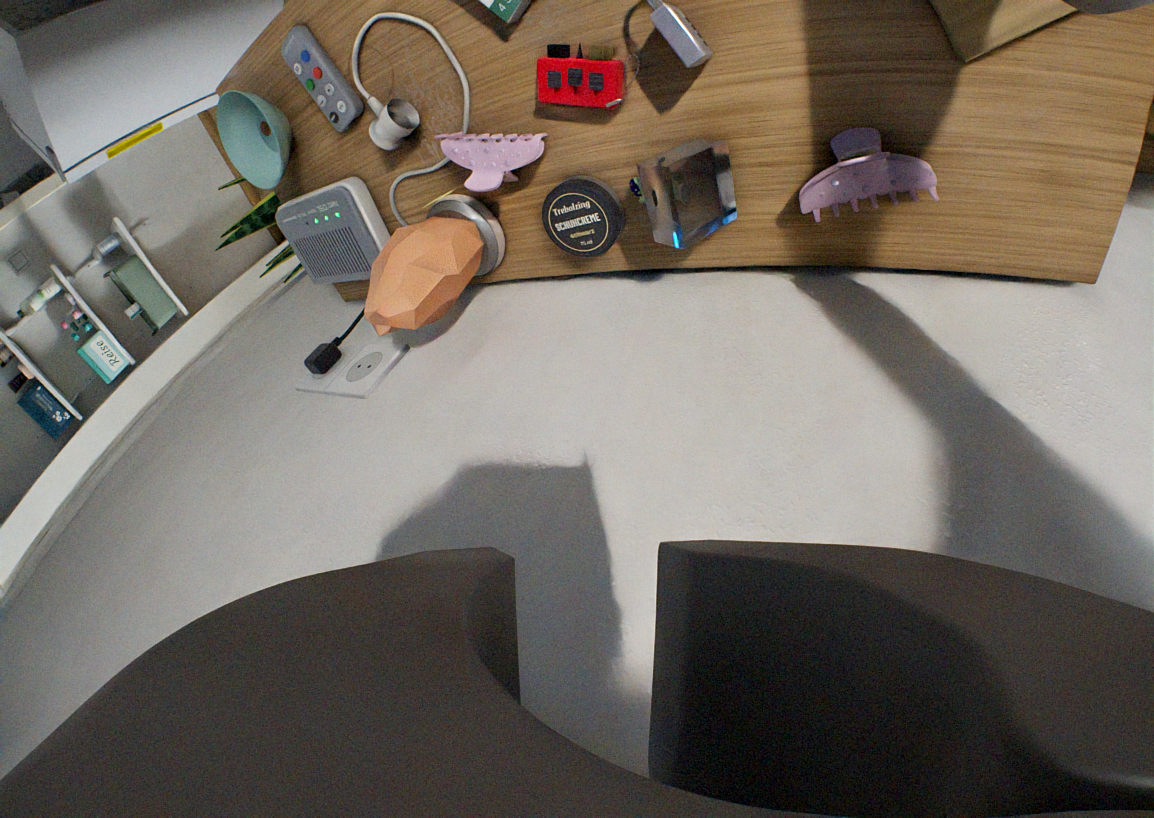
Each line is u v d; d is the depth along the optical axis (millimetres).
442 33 290
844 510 199
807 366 276
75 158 650
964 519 170
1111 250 242
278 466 393
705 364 309
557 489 270
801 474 223
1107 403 167
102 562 388
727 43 234
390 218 479
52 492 947
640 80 277
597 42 264
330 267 535
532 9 257
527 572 233
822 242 315
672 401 293
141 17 567
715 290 372
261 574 290
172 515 402
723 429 263
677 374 310
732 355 307
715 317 344
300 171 467
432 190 426
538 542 246
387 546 276
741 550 59
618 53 266
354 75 323
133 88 689
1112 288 216
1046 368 202
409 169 414
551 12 256
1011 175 204
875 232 288
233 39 873
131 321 1293
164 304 1299
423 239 366
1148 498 124
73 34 440
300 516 326
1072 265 216
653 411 292
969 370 226
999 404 202
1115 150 148
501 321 448
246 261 1733
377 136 355
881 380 247
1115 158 151
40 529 896
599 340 369
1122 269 223
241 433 481
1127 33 98
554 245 427
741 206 323
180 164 1351
